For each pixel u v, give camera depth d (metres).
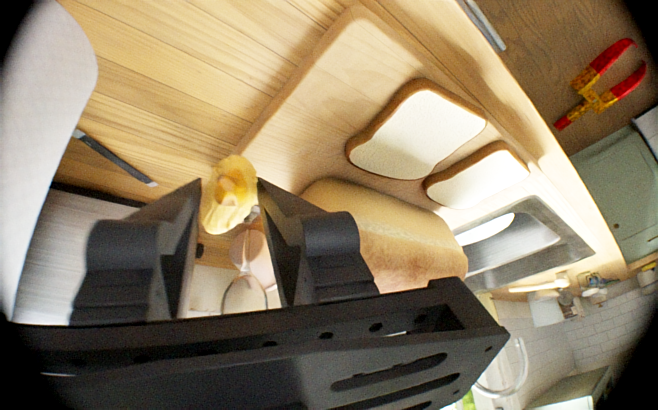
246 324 0.073
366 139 0.279
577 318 1.980
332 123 0.274
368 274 0.093
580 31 1.214
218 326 0.071
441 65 0.258
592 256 0.984
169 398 0.051
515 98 0.299
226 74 0.244
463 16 0.220
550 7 1.117
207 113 0.276
